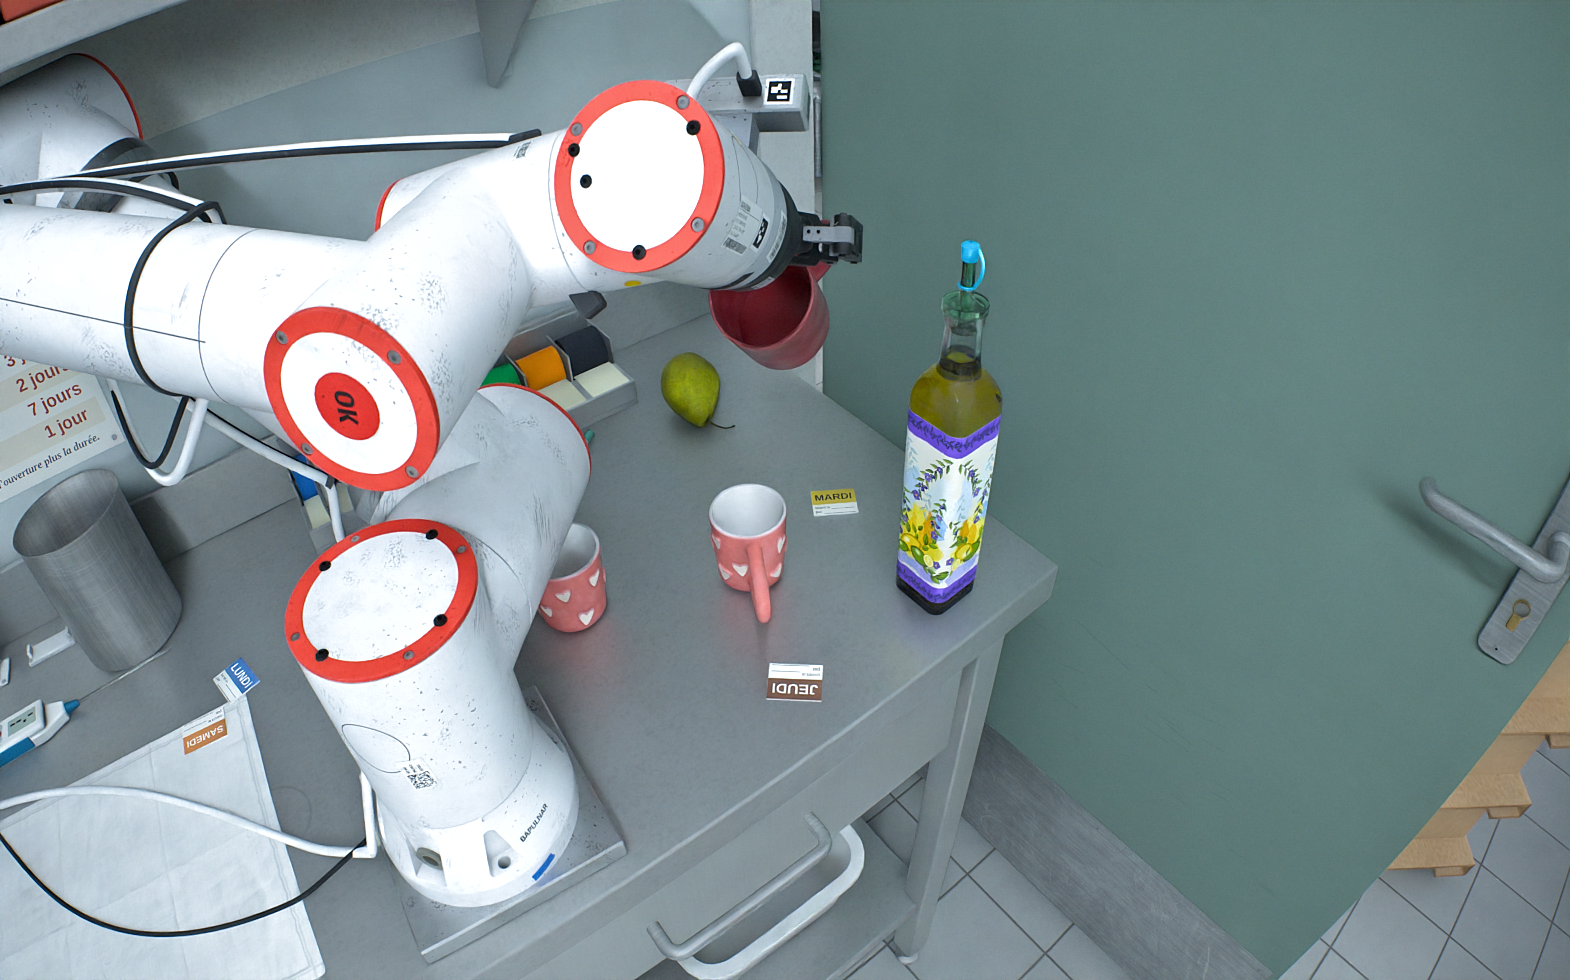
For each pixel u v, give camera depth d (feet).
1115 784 3.652
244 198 2.348
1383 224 1.868
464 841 1.598
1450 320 1.798
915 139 3.208
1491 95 1.496
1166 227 2.460
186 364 1.019
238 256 1.008
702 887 2.108
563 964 1.877
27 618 2.336
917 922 3.883
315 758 2.032
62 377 2.181
